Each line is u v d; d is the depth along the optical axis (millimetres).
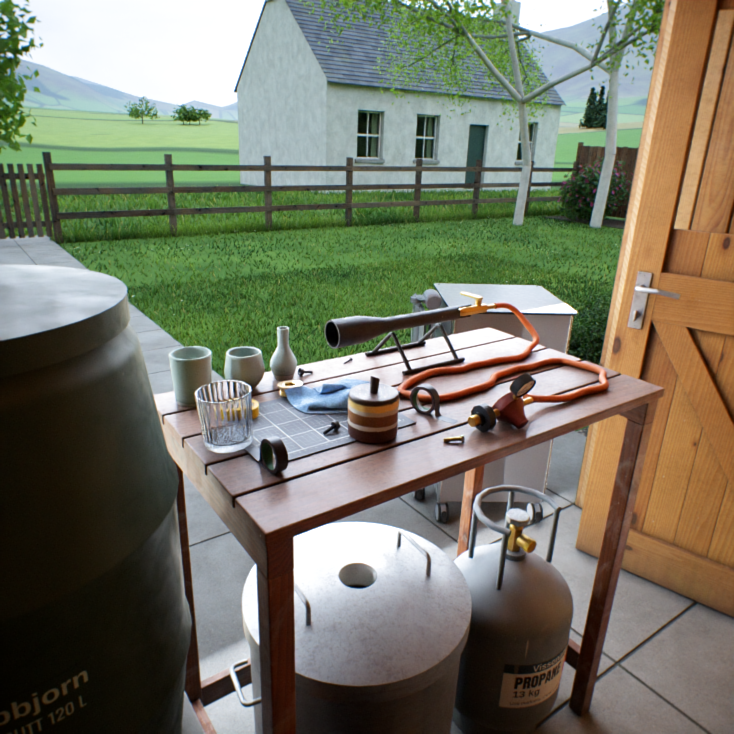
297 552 1315
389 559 1282
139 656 753
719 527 1909
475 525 1432
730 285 1703
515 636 1331
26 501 595
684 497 1957
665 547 2016
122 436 692
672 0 1870
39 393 596
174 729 898
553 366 1378
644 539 2057
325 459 940
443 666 1087
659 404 1933
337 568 1245
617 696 1647
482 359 1408
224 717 1549
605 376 1295
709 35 1591
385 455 959
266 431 1018
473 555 1467
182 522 1226
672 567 2018
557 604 1378
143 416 742
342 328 1220
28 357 582
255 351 1201
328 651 1069
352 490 859
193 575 2048
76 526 638
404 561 1281
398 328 1322
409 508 2467
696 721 1584
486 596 1377
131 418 711
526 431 1057
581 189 12306
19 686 630
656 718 1587
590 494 2145
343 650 1070
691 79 1640
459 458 957
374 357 1397
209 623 1848
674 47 1647
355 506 836
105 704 717
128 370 711
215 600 1941
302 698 1071
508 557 1412
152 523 738
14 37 4890
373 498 852
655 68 1949
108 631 696
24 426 585
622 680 1698
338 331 1215
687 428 1896
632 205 2094
